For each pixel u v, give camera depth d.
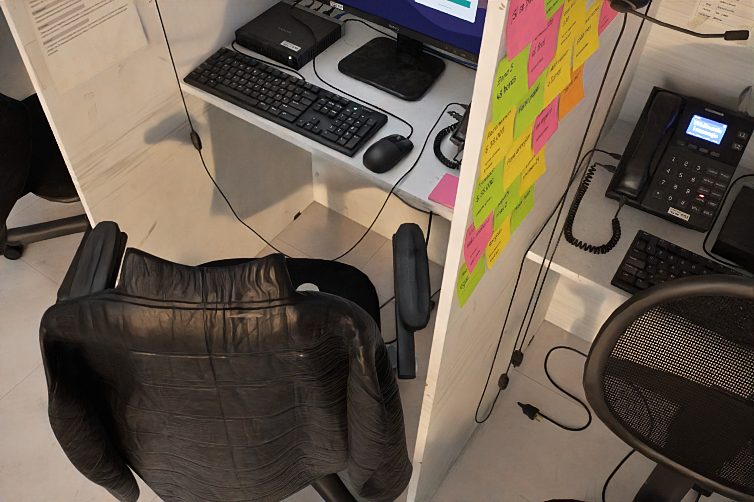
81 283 1.198
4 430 1.760
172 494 1.219
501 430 1.793
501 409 1.832
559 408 1.838
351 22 1.681
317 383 0.897
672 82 1.348
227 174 1.832
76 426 0.899
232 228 1.970
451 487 1.691
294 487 1.229
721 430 0.989
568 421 1.814
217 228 1.906
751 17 1.193
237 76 1.492
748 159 1.358
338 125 1.394
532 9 0.652
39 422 1.776
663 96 1.240
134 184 1.549
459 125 1.336
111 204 1.515
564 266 1.193
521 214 1.031
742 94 1.270
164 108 1.521
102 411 1.005
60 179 1.713
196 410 0.910
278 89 1.466
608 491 1.694
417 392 1.859
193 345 0.799
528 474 1.718
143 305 0.771
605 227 1.255
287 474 1.143
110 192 1.496
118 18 1.308
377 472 1.143
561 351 1.955
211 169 1.763
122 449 1.046
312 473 1.230
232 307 0.776
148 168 1.564
